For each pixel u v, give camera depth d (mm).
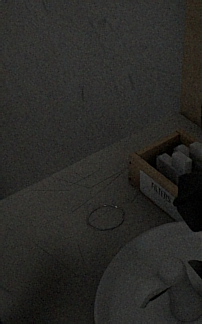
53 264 814
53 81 1368
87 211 878
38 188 918
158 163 883
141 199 888
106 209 878
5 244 844
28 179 1625
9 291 788
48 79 1383
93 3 1164
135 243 774
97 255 820
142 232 844
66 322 750
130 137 987
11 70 1509
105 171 934
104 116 1252
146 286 671
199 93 976
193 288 696
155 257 763
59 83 1351
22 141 1583
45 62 1370
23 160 1613
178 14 994
